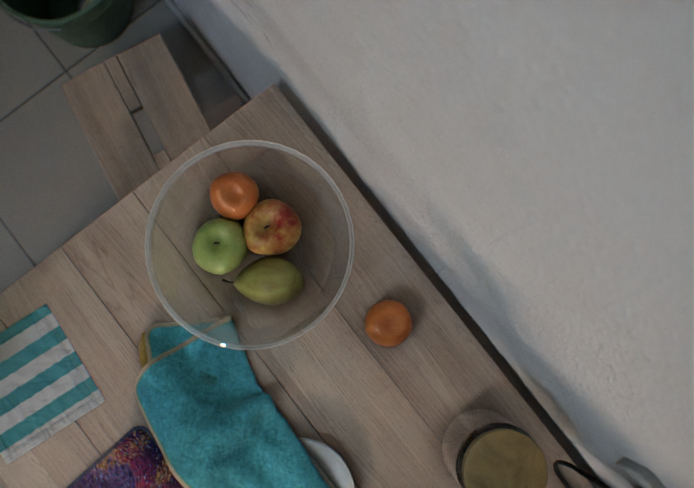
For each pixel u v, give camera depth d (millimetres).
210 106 1793
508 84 369
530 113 369
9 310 1005
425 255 1006
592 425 788
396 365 999
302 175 1020
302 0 627
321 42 673
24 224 1770
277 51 925
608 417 692
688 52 231
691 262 326
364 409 994
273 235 945
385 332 954
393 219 1039
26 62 1802
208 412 959
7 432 991
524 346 821
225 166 1021
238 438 957
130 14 1792
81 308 1005
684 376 434
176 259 1011
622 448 733
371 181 977
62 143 1786
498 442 827
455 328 1003
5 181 1779
